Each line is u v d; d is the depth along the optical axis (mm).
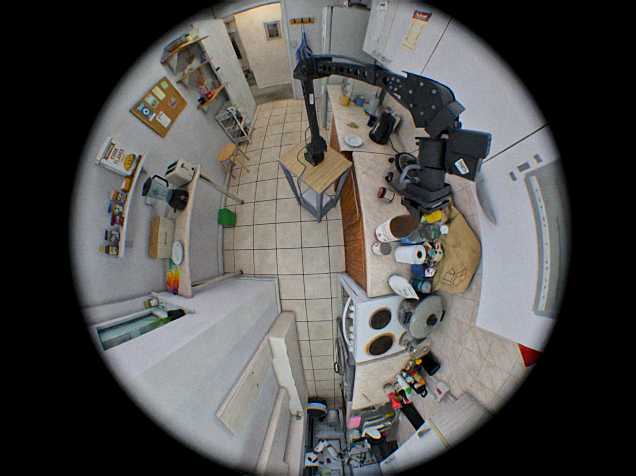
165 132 442
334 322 1430
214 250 1363
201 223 1149
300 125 1812
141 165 290
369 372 531
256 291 989
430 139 122
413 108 104
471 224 371
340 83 944
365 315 618
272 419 361
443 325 462
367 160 782
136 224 365
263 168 1685
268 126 1814
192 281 920
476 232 343
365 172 768
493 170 124
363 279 851
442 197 163
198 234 1096
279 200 1621
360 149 794
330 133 1388
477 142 59
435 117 85
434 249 517
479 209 193
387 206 741
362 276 874
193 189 707
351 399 539
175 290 590
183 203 641
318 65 169
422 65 152
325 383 1257
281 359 850
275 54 1172
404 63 214
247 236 1555
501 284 112
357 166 774
